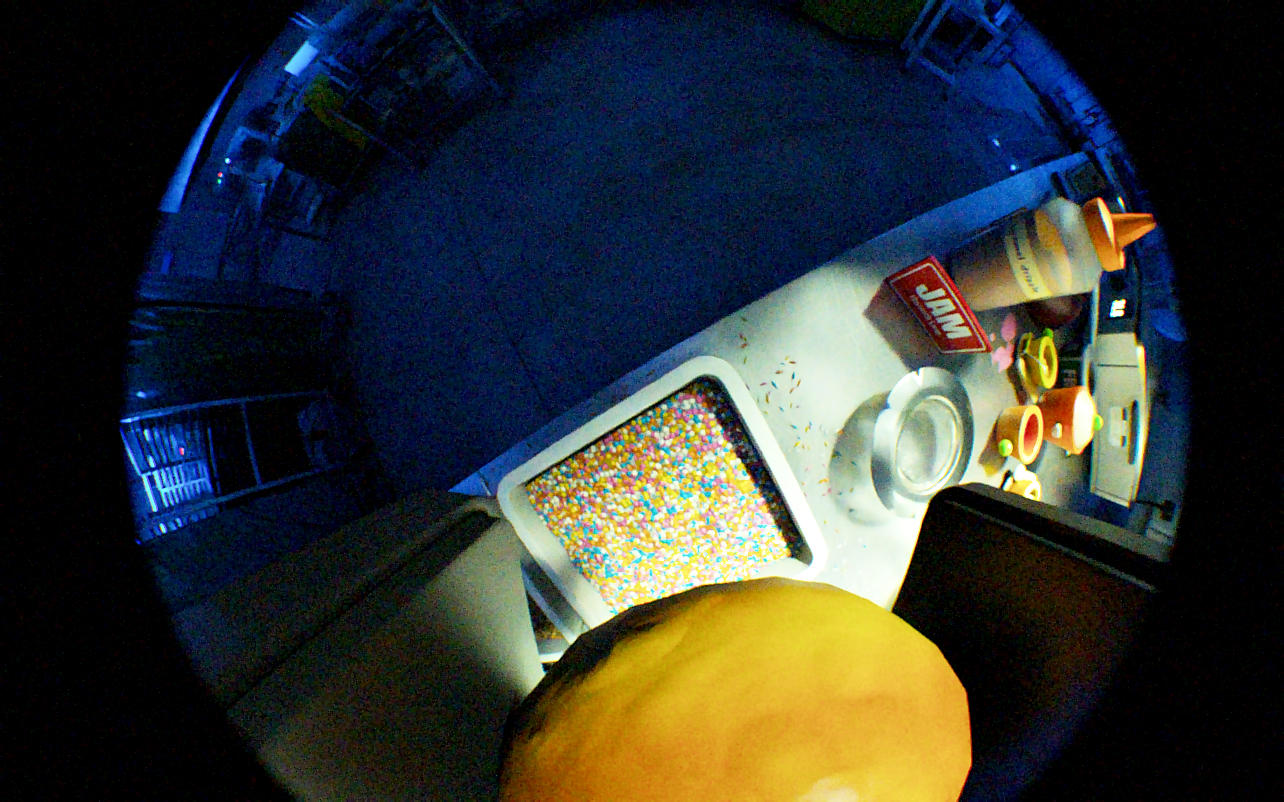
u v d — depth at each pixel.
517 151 1.085
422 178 1.158
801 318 0.199
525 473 0.189
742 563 0.199
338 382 1.232
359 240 1.255
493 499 0.227
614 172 1.053
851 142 0.902
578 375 1.150
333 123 0.433
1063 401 0.120
